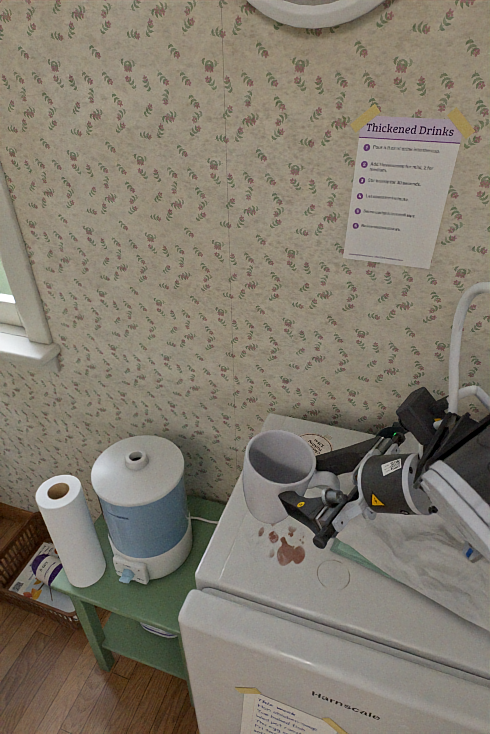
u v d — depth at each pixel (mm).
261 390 1023
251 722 753
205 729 851
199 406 1115
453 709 547
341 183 734
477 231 708
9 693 1299
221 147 765
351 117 680
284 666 608
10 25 769
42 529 1730
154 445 1037
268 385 1009
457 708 547
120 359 1115
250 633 619
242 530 745
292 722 698
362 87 656
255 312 918
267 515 563
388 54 626
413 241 745
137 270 956
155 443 1044
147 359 1086
